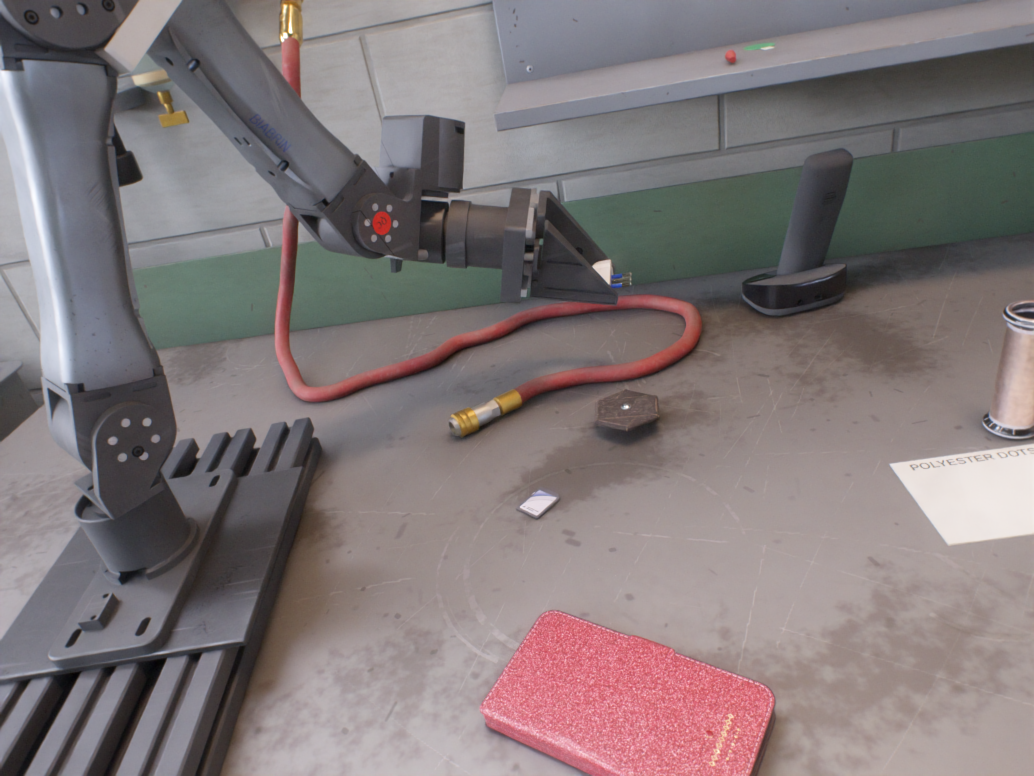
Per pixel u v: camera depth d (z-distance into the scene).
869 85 0.836
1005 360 0.540
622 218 0.883
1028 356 0.525
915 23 0.721
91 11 0.397
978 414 0.594
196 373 0.935
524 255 0.633
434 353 0.828
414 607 0.522
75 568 0.554
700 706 0.396
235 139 0.524
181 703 0.443
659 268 0.914
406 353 0.877
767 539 0.518
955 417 0.596
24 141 0.407
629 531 0.550
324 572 0.571
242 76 0.483
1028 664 0.403
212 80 0.474
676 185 0.859
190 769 0.404
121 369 0.464
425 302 0.961
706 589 0.490
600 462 0.628
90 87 0.415
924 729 0.383
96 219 0.437
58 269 0.432
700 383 0.707
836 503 0.537
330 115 0.894
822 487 0.554
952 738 0.377
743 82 0.671
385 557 0.573
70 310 0.440
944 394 0.625
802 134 0.870
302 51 0.857
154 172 0.947
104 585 0.515
